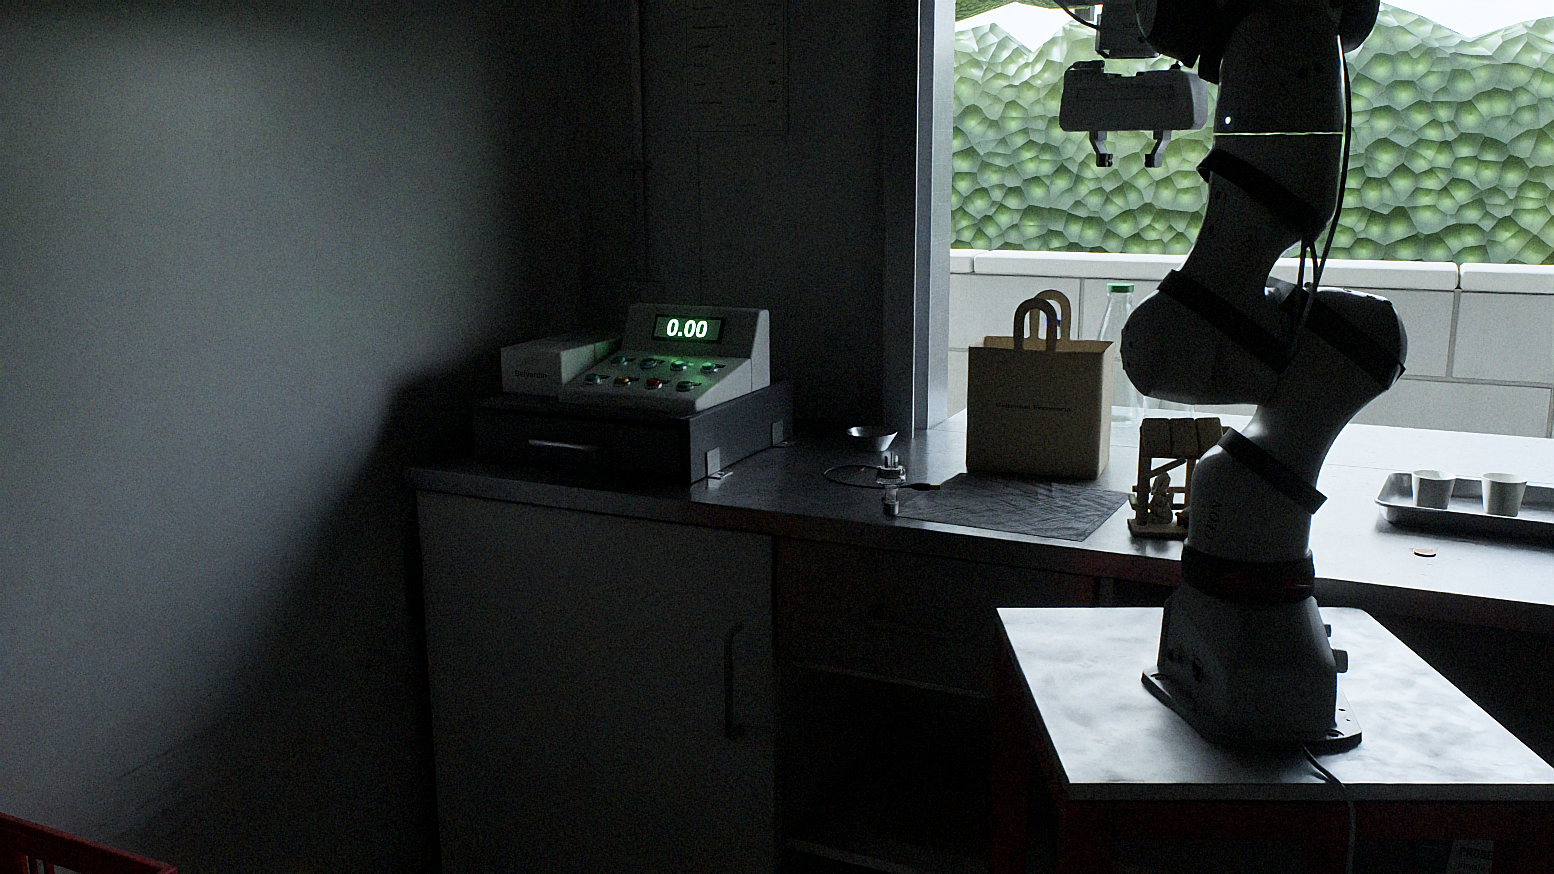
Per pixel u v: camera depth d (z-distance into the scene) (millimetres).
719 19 2394
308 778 2085
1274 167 1168
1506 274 3152
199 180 1802
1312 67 1151
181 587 1834
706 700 1994
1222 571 1252
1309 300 1194
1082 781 1125
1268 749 1179
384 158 2117
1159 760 1161
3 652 1605
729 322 2213
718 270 2501
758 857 2010
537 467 2127
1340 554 1650
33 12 1569
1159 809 1127
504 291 2425
